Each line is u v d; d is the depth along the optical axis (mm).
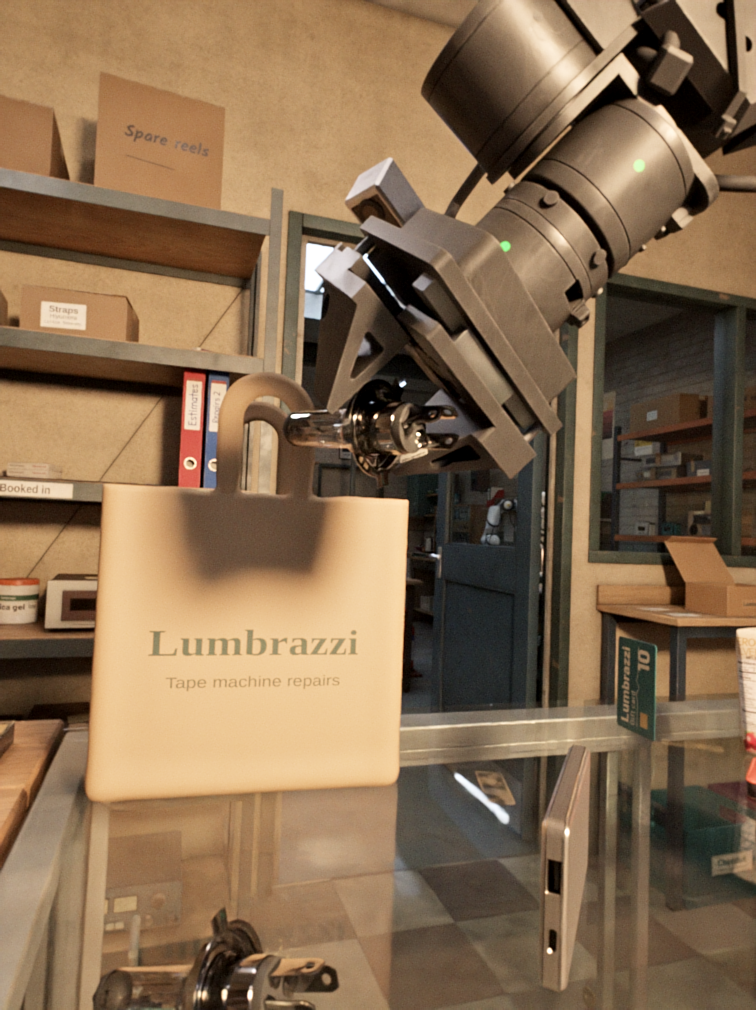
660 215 259
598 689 2377
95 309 1580
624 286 2459
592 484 2383
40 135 1514
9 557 1797
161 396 1931
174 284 1951
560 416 2382
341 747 448
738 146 306
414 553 8288
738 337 2612
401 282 279
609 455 5640
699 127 253
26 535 1812
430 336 238
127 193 1542
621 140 247
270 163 2050
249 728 433
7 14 1831
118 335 1589
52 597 1519
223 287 1995
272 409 548
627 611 2220
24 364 1737
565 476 2342
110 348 1522
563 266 253
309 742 442
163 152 1614
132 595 418
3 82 1823
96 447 1873
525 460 291
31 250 1827
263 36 2053
